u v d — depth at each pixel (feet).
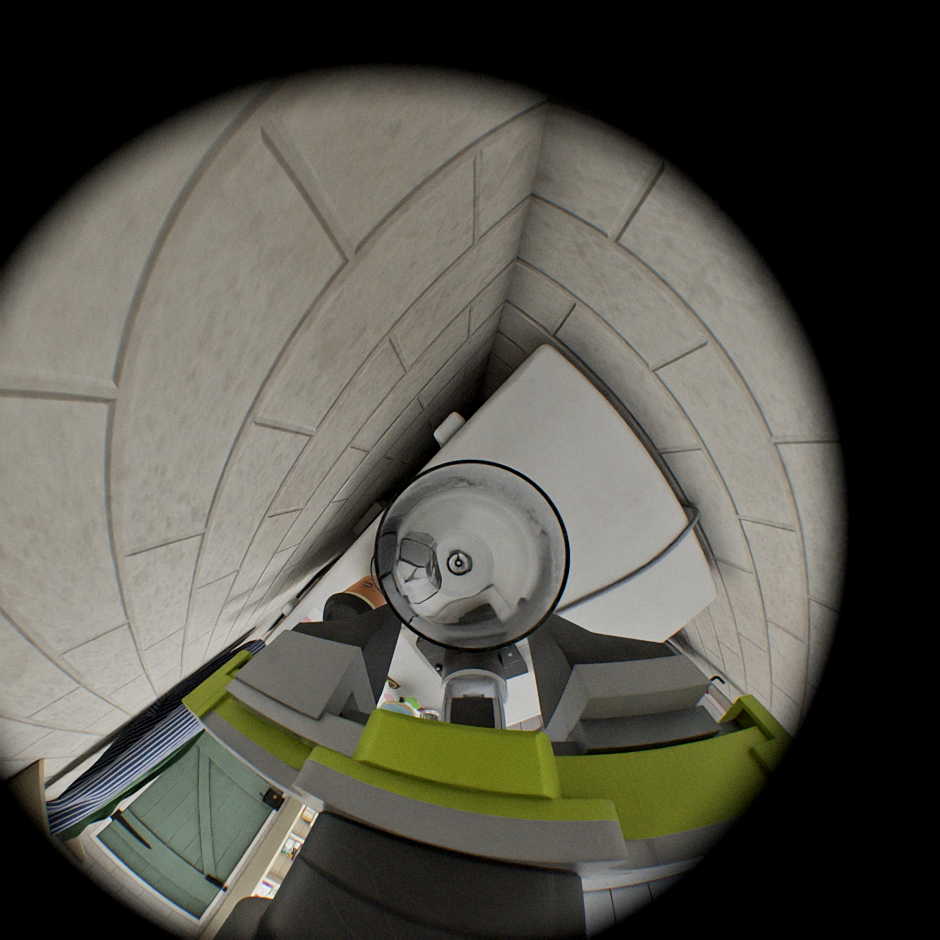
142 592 0.452
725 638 0.623
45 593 0.190
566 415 0.682
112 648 0.442
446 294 0.475
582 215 0.212
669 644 1.204
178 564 0.527
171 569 0.512
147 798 1.864
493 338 0.982
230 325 0.229
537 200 0.245
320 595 1.300
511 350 0.989
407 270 0.337
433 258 0.338
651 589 0.670
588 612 0.802
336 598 0.806
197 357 0.229
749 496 0.294
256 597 1.493
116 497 0.258
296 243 0.186
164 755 0.952
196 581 0.672
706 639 0.843
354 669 0.204
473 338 0.830
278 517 0.865
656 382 0.433
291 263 0.208
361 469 1.201
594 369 0.639
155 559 0.432
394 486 2.435
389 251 0.275
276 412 0.447
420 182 0.168
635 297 0.293
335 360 0.447
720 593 0.588
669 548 0.601
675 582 0.616
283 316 0.276
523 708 1.023
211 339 0.225
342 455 0.890
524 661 0.919
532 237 0.361
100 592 0.318
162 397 0.229
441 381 1.008
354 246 0.235
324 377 0.469
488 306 0.662
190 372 0.238
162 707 1.243
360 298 0.340
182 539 0.479
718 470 0.381
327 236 0.199
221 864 1.643
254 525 0.753
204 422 0.322
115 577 0.341
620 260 0.245
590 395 0.626
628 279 0.269
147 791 1.969
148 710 1.106
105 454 0.204
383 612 0.330
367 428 0.863
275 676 0.184
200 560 0.612
